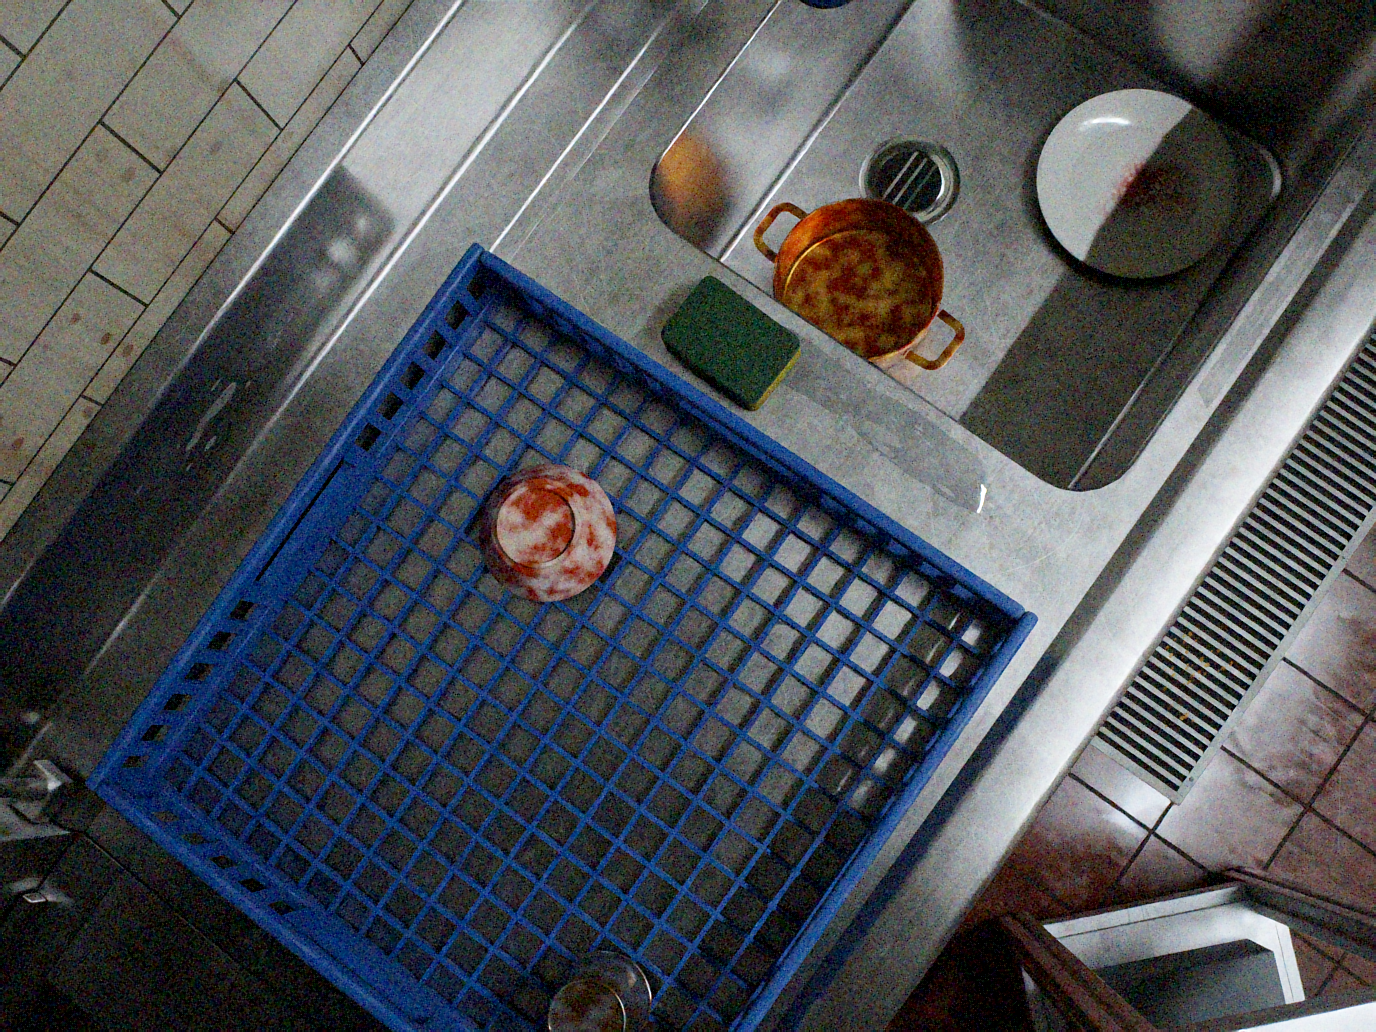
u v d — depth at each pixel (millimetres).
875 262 1367
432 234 1100
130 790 1006
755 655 1049
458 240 1097
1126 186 1349
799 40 1211
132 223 851
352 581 1088
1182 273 1337
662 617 1060
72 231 808
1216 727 1841
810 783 1020
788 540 1058
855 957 992
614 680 1057
